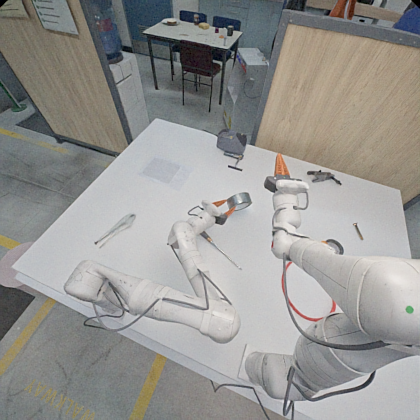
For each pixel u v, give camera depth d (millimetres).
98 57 1436
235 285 923
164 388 1286
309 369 354
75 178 2203
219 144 1342
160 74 3617
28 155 2364
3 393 1229
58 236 1012
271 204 1183
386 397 726
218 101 3195
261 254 1011
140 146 1406
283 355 520
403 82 988
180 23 2954
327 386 353
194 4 3729
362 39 924
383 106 1091
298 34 988
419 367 780
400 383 750
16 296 1531
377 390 737
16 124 2661
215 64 2845
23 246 1407
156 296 532
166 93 3261
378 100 1078
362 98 1096
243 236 1061
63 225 1047
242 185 1252
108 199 1150
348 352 300
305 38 990
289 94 1209
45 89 1880
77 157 2379
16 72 1839
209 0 3740
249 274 954
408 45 877
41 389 1253
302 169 1355
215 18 3008
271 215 1141
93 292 588
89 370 1317
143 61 3885
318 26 934
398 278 198
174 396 1267
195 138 1479
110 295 689
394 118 1115
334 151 1382
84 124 2076
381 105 1091
